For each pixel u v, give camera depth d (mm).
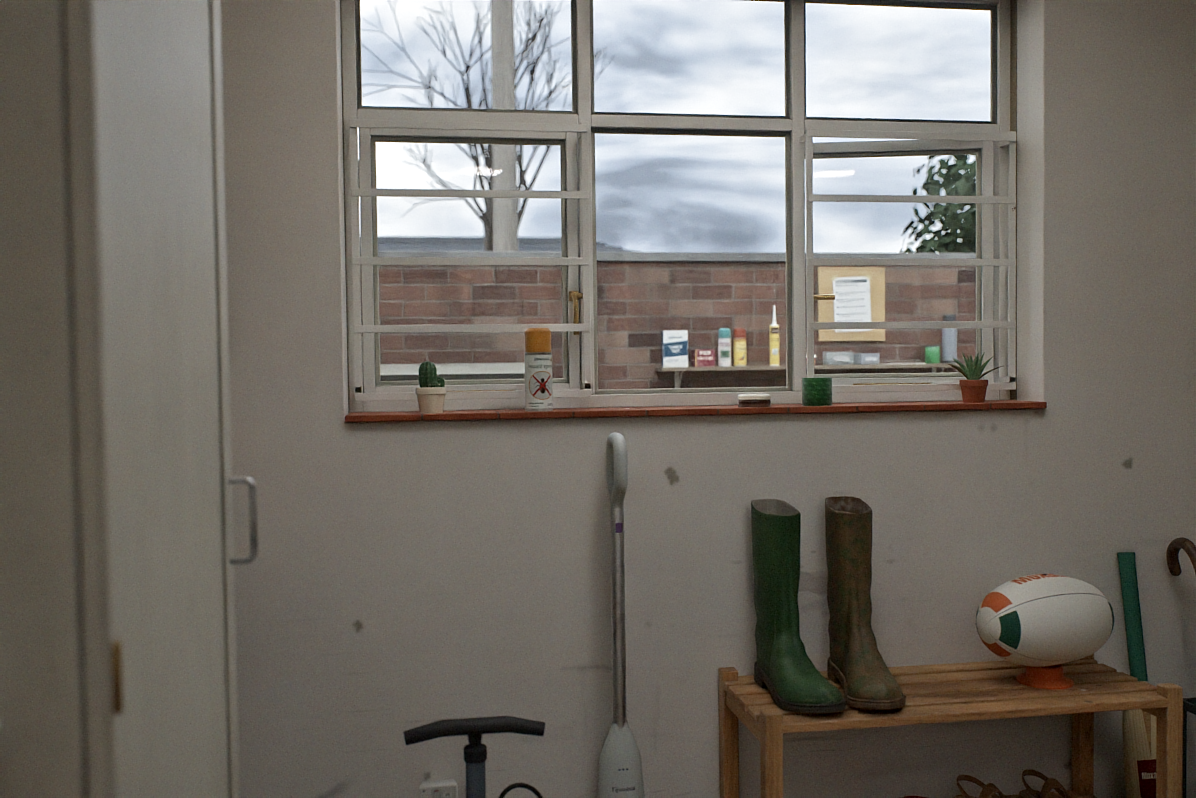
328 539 2188
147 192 1105
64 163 911
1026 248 2477
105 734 933
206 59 1432
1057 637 2146
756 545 2228
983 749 2428
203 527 1356
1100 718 2471
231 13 2126
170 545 1178
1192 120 2458
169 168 1206
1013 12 2513
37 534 917
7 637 916
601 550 2277
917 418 2378
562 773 2279
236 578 2162
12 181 905
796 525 2187
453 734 1978
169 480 1178
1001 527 2417
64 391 916
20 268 908
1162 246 2456
